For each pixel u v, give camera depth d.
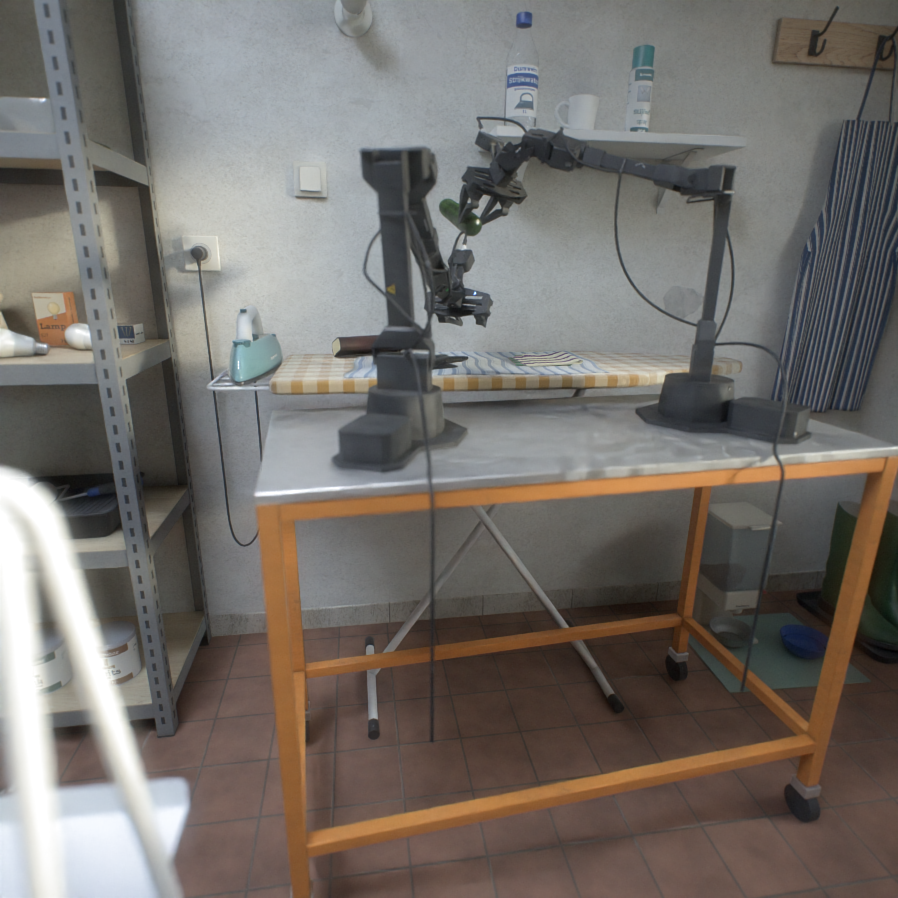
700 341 1.056
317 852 0.947
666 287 1.697
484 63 1.457
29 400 1.527
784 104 1.596
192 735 1.420
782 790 1.286
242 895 1.061
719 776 1.320
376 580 1.835
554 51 1.473
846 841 1.172
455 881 1.089
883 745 1.411
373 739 1.412
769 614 1.937
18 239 1.416
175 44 1.349
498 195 1.187
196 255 1.438
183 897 1.057
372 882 1.086
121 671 1.437
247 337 1.238
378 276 1.568
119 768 0.369
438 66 1.443
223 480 1.616
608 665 1.685
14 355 1.194
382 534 1.791
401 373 0.971
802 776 1.194
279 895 1.062
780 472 0.936
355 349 1.406
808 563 2.074
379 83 1.435
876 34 1.560
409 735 1.427
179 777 1.304
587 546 1.915
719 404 1.070
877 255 1.715
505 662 1.694
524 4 1.432
